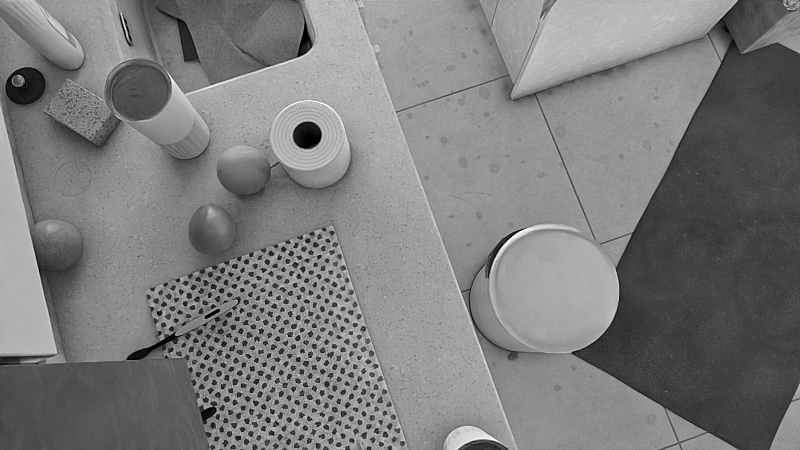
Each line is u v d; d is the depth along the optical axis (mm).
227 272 942
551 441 1749
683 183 1888
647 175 1898
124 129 994
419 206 964
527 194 1890
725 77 1954
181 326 927
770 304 1814
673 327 1804
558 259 1388
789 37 1922
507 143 1923
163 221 963
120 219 965
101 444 353
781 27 1789
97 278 947
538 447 1746
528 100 1950
